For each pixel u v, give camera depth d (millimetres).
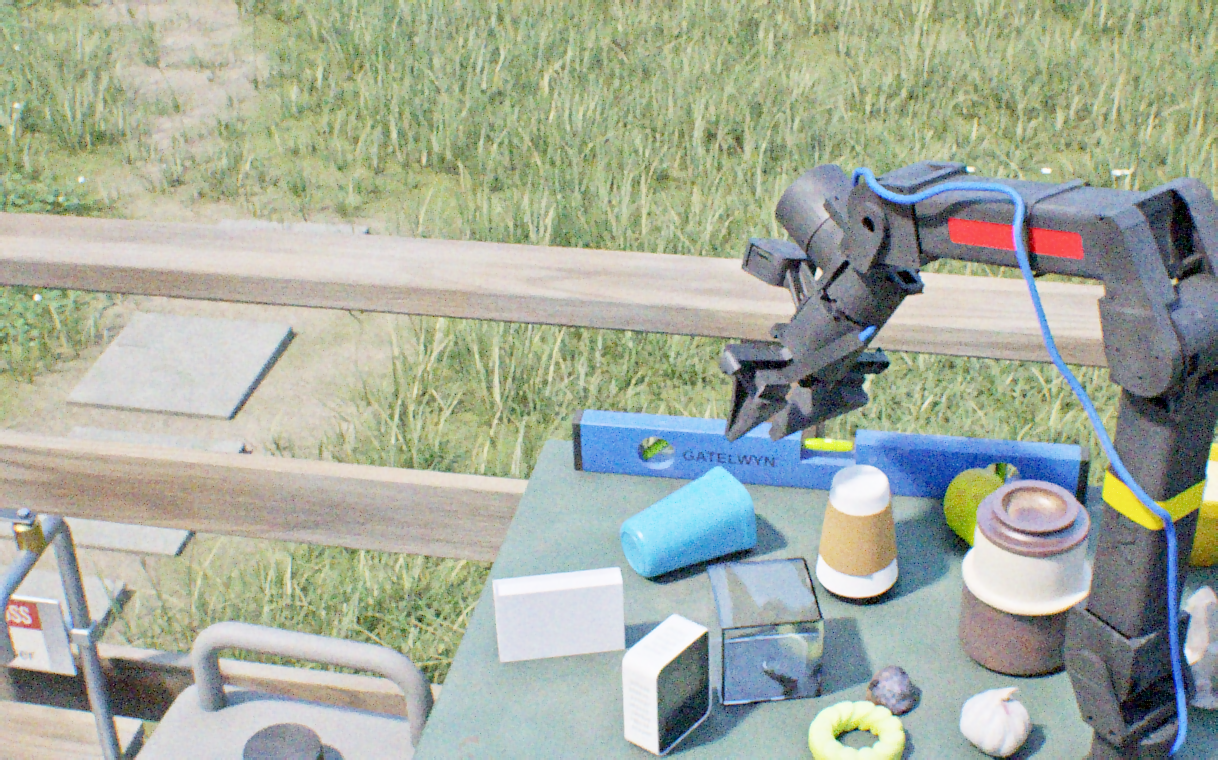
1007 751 1404
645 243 4651
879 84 5601
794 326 1482
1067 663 1350
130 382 4345
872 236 1378
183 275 1772
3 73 5881
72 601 2004
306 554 3645
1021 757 1420
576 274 1735
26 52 5890
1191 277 1220
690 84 5709
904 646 1534
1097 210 1208
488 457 3976
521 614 1510
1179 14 6044
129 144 5408
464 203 4792
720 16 6104
